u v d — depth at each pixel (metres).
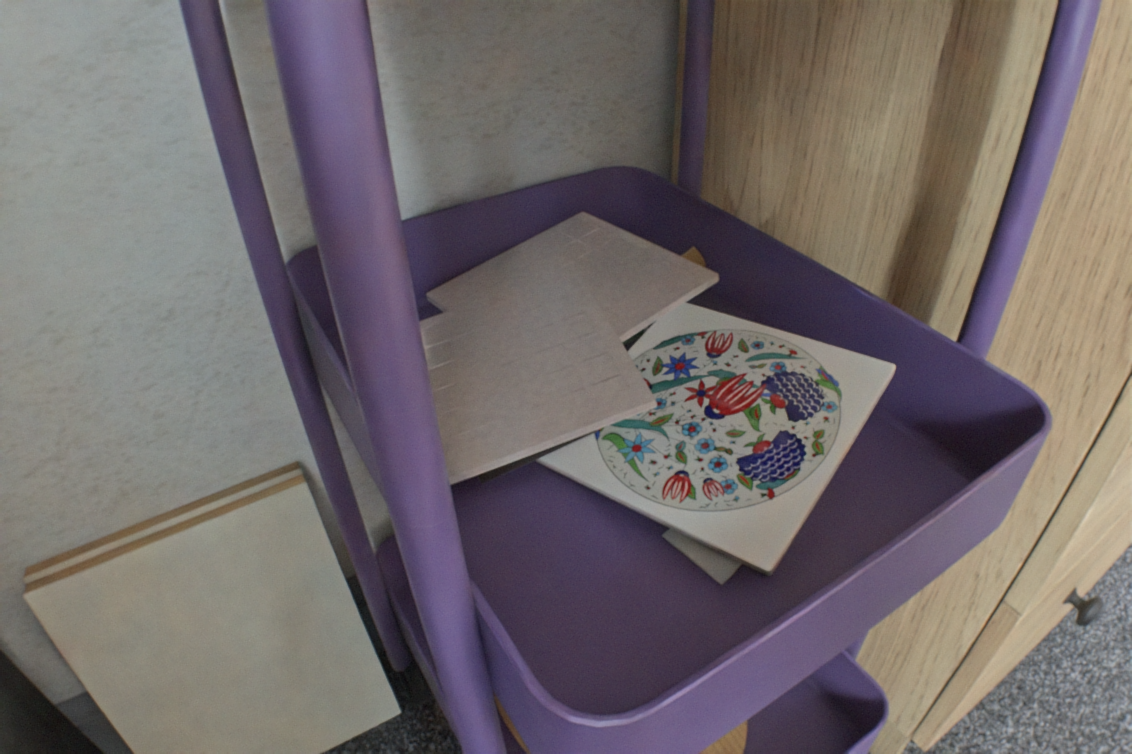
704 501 0.363
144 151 0.416
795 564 0.357
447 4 0.473
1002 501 0.341
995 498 0.328
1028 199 0.324
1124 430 0.364
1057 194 0.354
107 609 0.522
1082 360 0.373
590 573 0.355
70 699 0.594
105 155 0.404
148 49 0.387
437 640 0.249
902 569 0.298
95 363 0.466
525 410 0.410
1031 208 0.326
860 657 0.644
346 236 0.150
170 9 0.382
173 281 0.470
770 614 0.334
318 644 0.638
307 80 0.129
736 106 0.541
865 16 0.415
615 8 0.543
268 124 0.452
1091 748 0.658
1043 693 0.713
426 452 0.195
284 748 0.656
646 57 0.583
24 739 0.453
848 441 0.368
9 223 0.389
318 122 0.134
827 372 0.406
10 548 0.493
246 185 0.371
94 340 0.458
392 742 0.698
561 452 0.409
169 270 0.465
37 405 0.456
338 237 0.150
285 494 0.574
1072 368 0.380
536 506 0.391
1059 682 0.724
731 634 0.326
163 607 0.547
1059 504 0.425
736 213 0.587
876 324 0.429
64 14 0.350
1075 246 0.355
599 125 0.596
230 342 0.518
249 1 0.404
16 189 0.382
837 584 0.263
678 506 0.364
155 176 0.428
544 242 0.561
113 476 0.517
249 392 0.548
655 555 0.363
